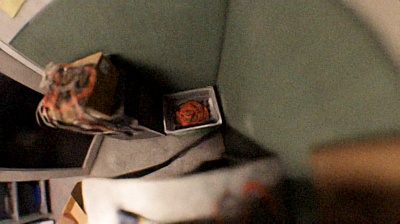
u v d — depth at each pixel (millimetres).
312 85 154
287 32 178
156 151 1084
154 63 651
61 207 804
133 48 517
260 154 385
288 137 234
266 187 246
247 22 307
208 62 727
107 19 346
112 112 497
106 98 463
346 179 83
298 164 200
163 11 384
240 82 479
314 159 145
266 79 293
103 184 260
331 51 106
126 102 542
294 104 206
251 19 282
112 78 515
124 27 403
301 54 162
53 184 910
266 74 288
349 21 68
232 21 406
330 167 112
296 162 207
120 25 389
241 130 562
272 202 229
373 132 63
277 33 206
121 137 891
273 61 247
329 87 123
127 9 338
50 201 810
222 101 880
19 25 169
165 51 585
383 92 50
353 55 78
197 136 1120
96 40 410
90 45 420
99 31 378
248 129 473
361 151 70
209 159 1040
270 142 314
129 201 246
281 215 212
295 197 198
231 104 665
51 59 385
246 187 241
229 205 237
